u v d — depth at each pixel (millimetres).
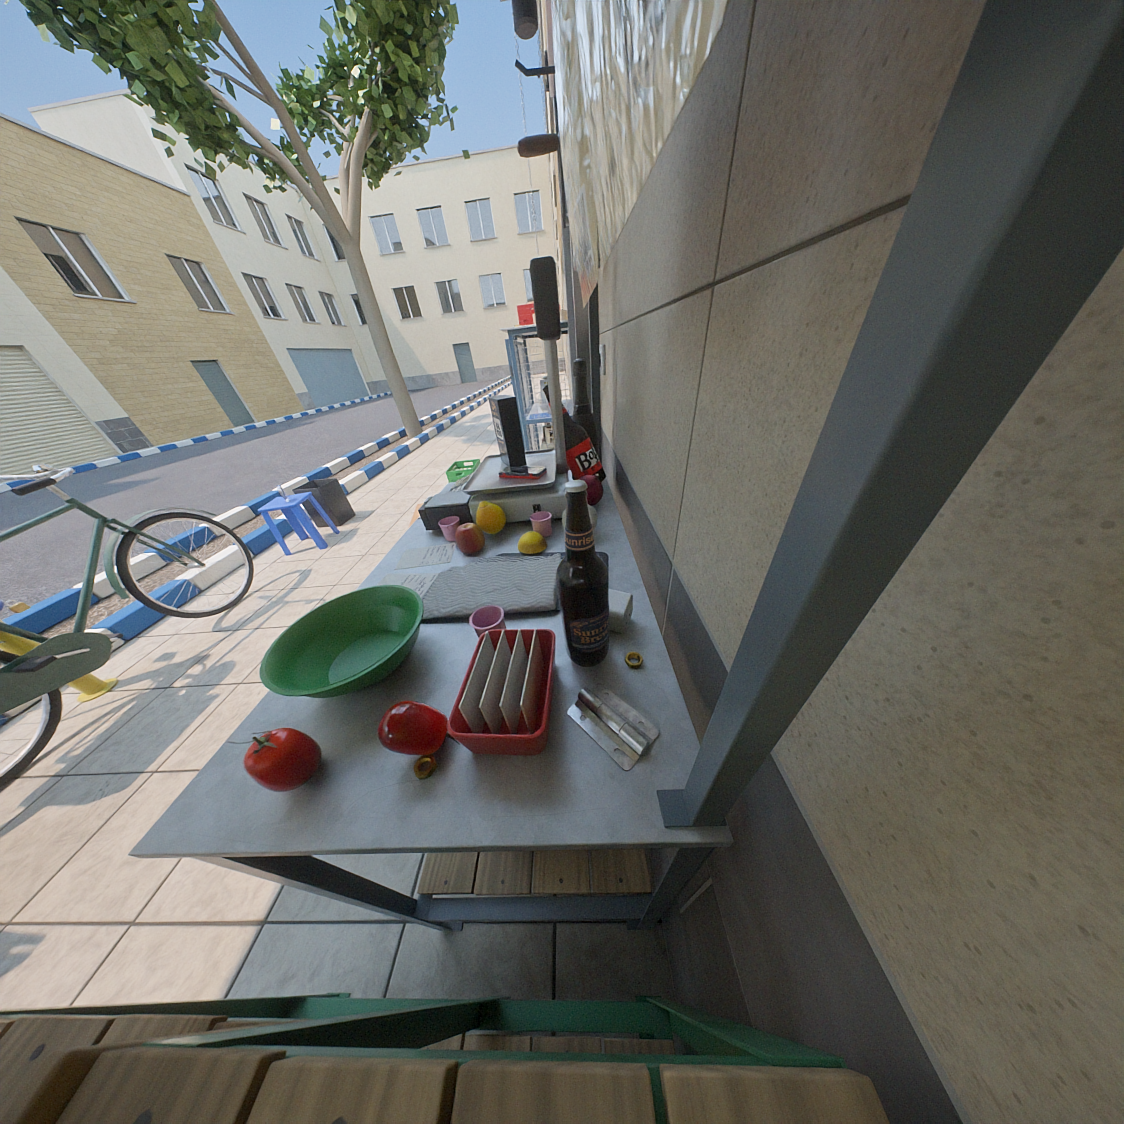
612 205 155
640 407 580
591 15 113
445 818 285
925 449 76
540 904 685
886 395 75
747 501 248
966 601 112
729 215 241
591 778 299
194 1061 154
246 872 370
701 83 268
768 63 188
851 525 88
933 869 130
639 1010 598
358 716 379
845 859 176
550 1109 135
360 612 491
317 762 320
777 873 249
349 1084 145
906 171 120
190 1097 146
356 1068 148
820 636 117
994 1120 116
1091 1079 91
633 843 258
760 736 164
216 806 313
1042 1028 101
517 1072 143
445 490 1031
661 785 288
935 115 110
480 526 694
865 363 79
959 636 115
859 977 175
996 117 53
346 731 365
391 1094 142
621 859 715
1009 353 64
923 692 129
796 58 167
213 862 338
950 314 61
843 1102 130
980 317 61
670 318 388
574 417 867
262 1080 153
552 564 577
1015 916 105
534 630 364
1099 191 51
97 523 1533
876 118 130
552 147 700
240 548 2178
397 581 613
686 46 68
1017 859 104
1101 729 85
